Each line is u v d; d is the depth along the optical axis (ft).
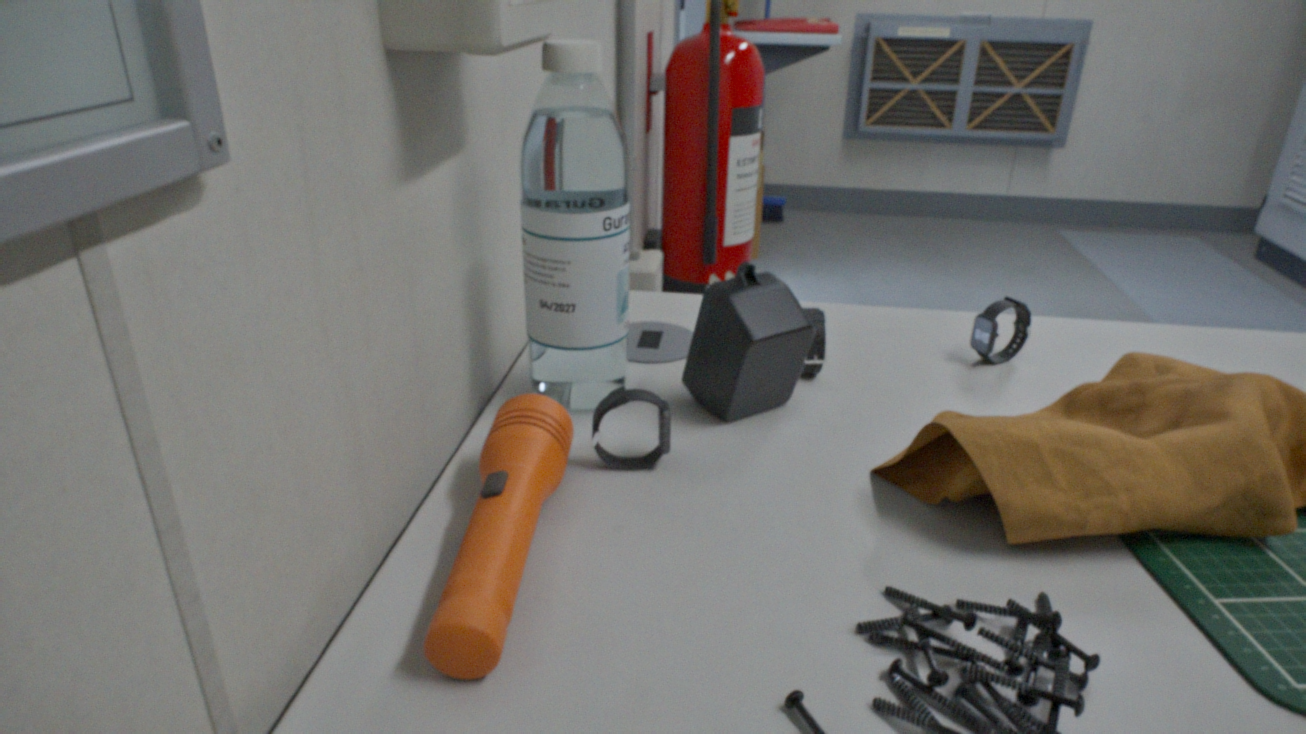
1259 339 2.173
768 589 1.262
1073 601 1.252
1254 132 11.416
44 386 0.699
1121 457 1.310
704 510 1.441
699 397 1.754
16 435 0.675
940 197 12.296
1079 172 11.913
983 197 12.220
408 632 1.166
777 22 10.052
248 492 1.002
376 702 1.055
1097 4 11.002
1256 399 1.410
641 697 1.071
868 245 11.123
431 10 1.232
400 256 1.383
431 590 1.245
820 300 9.248
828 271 10.137
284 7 1.003
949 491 1.390
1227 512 1.337
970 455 1.319
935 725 1.003
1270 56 11.009
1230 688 1.105
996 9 11.171
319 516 1.177
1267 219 10.571
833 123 12.044
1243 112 11.329
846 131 12.054
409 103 1.374
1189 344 2.134
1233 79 11.176
